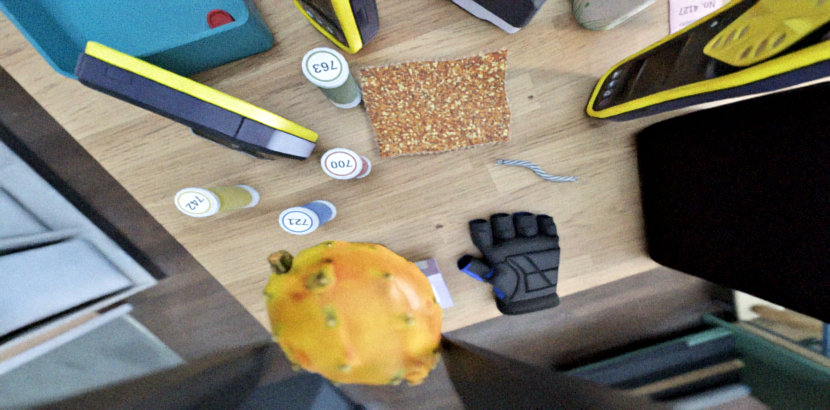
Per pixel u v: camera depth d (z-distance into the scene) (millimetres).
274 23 157
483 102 176
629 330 1445
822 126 105
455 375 77
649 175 191
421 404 1530
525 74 175
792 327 1105
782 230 130
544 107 183
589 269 230
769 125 120
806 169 114
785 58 86
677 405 1378
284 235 201
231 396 60
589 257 226
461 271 223
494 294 233
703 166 152
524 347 1435
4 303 737
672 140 164
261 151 122
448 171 193
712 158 146
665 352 1273
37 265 821
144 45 153
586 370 1283
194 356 1310
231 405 60
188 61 146
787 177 120
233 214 193
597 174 202
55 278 839
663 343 1495
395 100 171
